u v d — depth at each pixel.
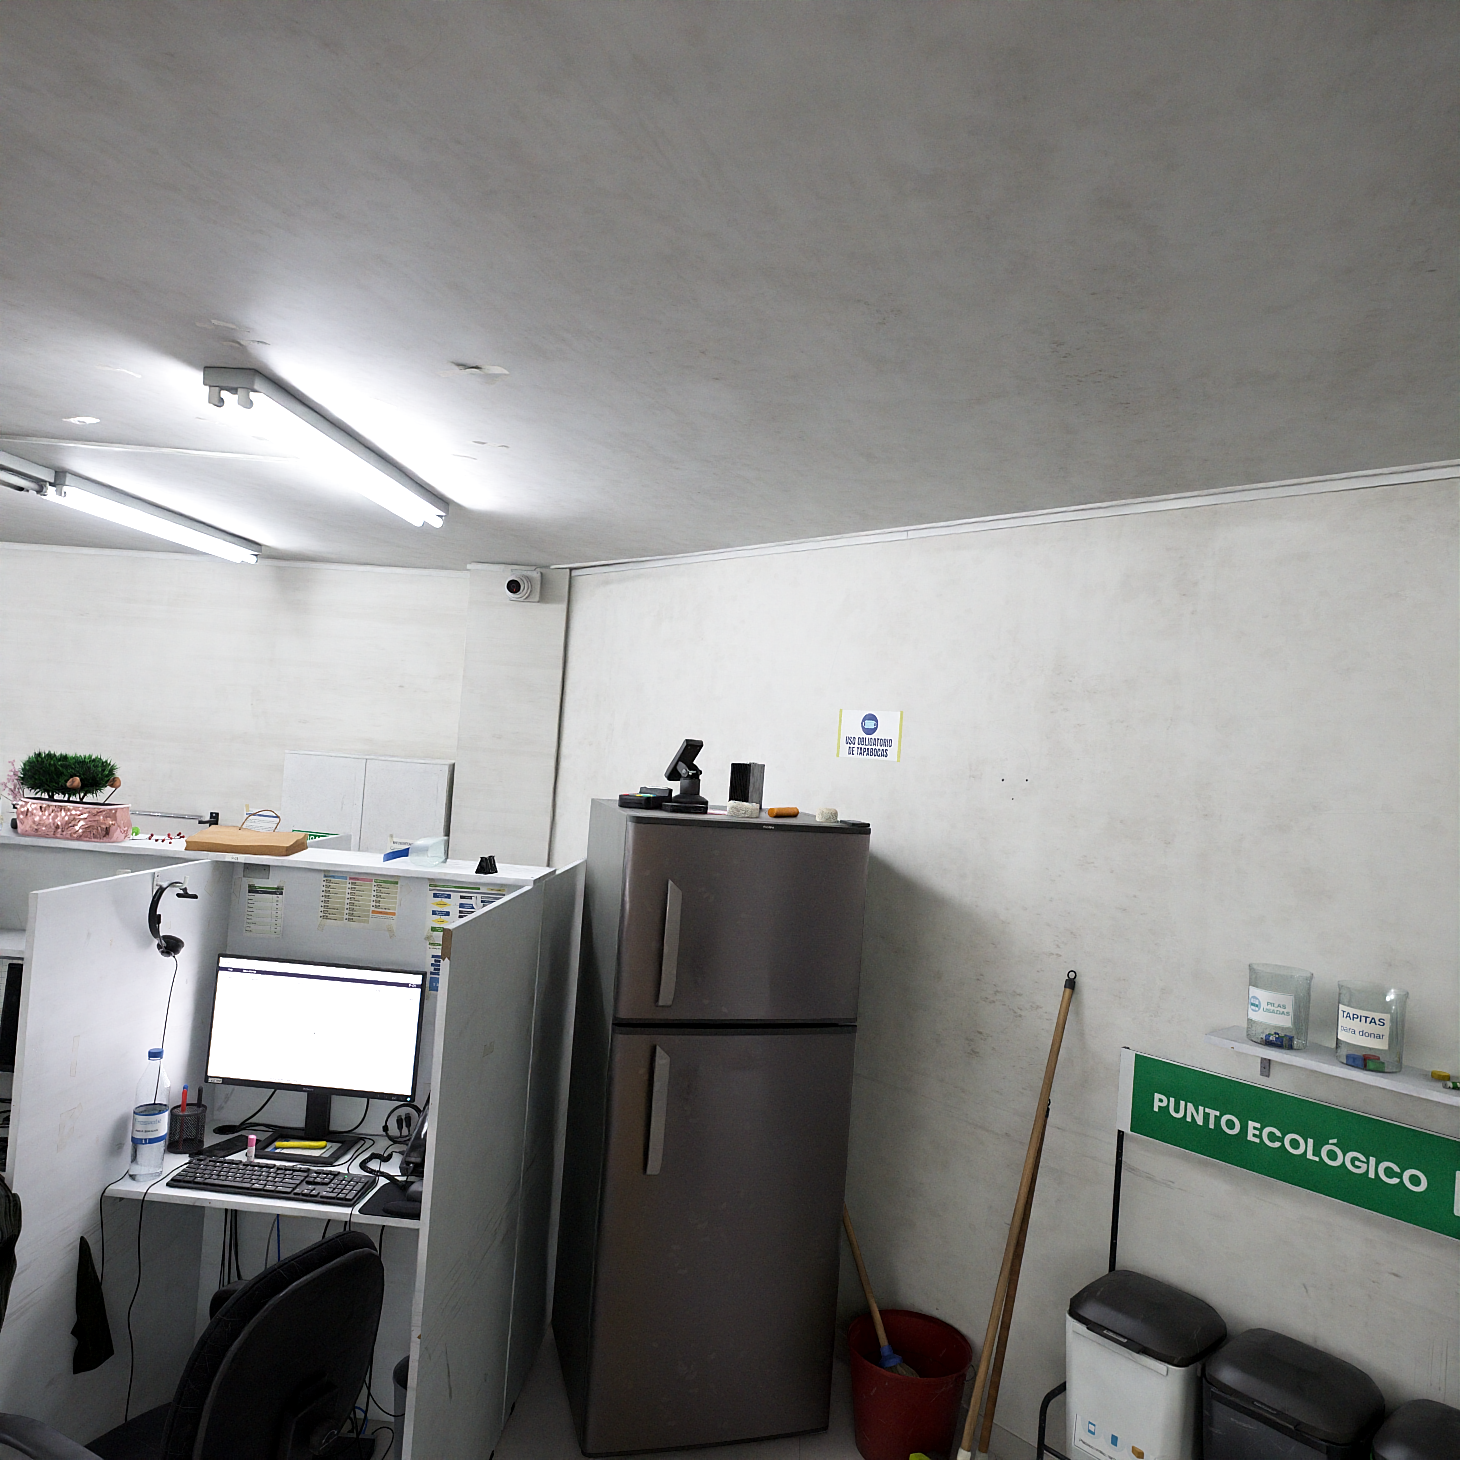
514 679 4.598
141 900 2.489
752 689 3.767
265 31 1.111
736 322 1.784
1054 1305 2.793
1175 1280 2.573
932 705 3.201
